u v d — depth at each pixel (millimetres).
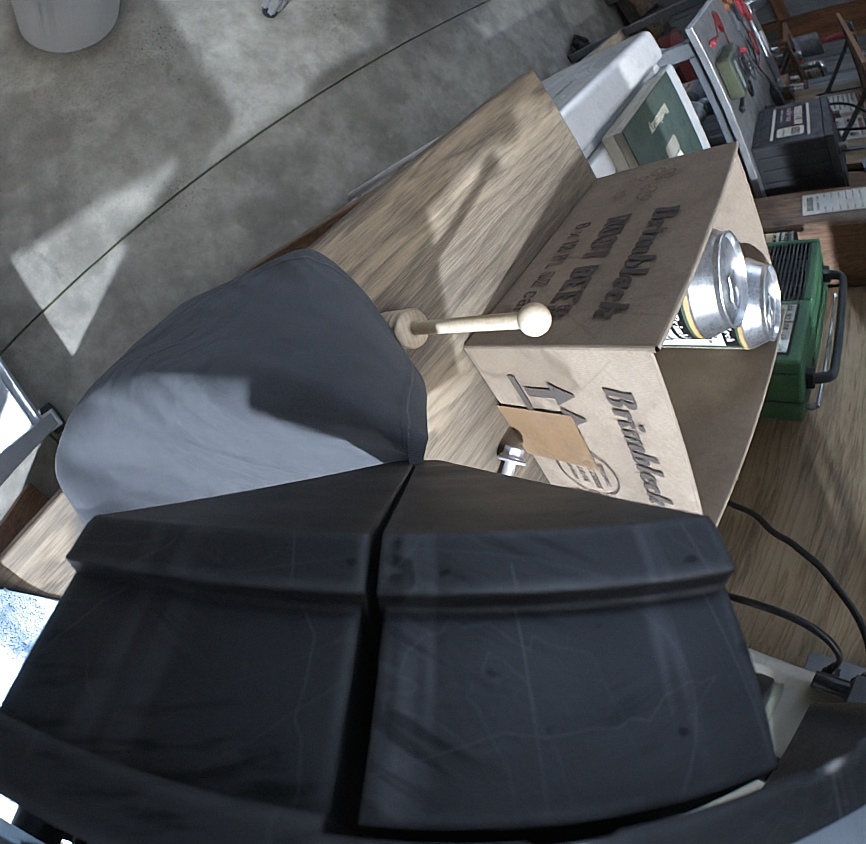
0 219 878
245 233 1114
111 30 925
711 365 285
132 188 995
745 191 228
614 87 440
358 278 244
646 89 443
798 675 201
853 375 424
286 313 193
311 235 680
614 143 410
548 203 302
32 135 885
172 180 1031
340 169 1203
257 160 1111
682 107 457
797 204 567
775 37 1277
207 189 1067
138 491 200
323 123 1174
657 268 192
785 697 197
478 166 274
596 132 425
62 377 964
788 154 575
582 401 221
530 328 154
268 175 1125
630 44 477
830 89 775
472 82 1376
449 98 1339
